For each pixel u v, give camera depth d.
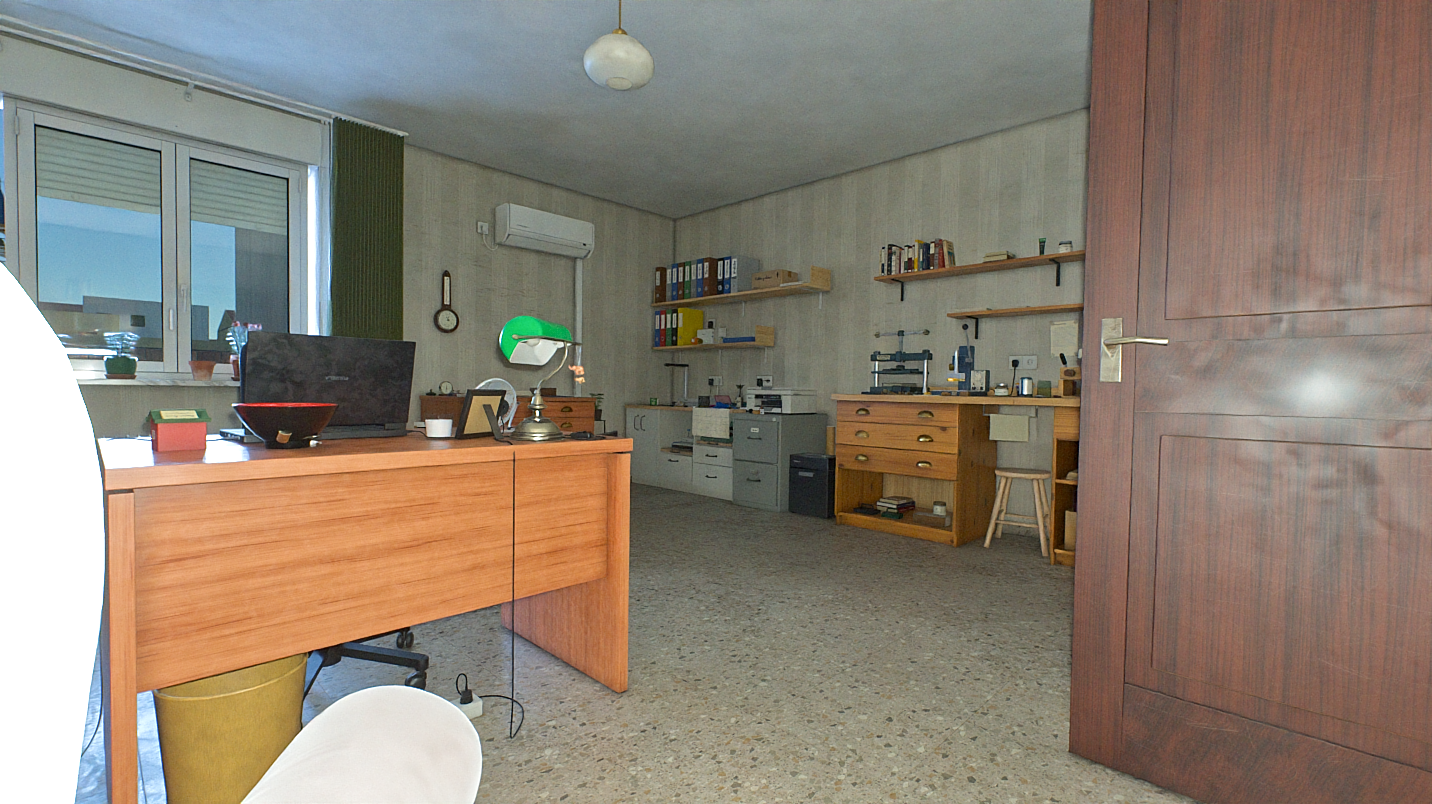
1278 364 1.260
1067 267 3.734
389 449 1.388
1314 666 1.230
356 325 3.876
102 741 1.529
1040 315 3.842
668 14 2.808
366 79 3.452
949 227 4.238
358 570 1.356
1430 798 1.123
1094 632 1.495
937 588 2.832
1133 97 1.429
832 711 1.729
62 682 0.199
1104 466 1.477
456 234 4.642
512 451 1.530
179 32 3.016
